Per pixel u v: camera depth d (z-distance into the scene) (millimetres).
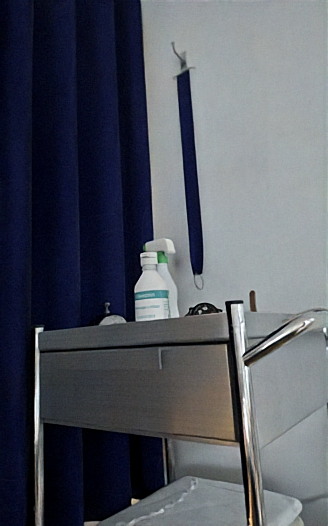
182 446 969
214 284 967
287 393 519
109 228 922
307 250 835
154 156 1148
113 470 823
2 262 697
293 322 415
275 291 867
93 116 996
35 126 885
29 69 779
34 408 645
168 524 609
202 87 1066
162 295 622
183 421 467
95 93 1004
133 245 1039
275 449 826
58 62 887
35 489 620
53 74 890
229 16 1038
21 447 627
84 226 947
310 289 821
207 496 709
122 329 546
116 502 809
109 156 955
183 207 1057
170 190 1093
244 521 600
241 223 940
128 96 1121
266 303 877
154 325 511
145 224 1021
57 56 892
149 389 505
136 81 1110
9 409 640
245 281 915
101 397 557
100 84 999
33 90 904
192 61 1100
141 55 1127
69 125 847
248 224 928
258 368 457
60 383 617
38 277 816
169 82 1145
